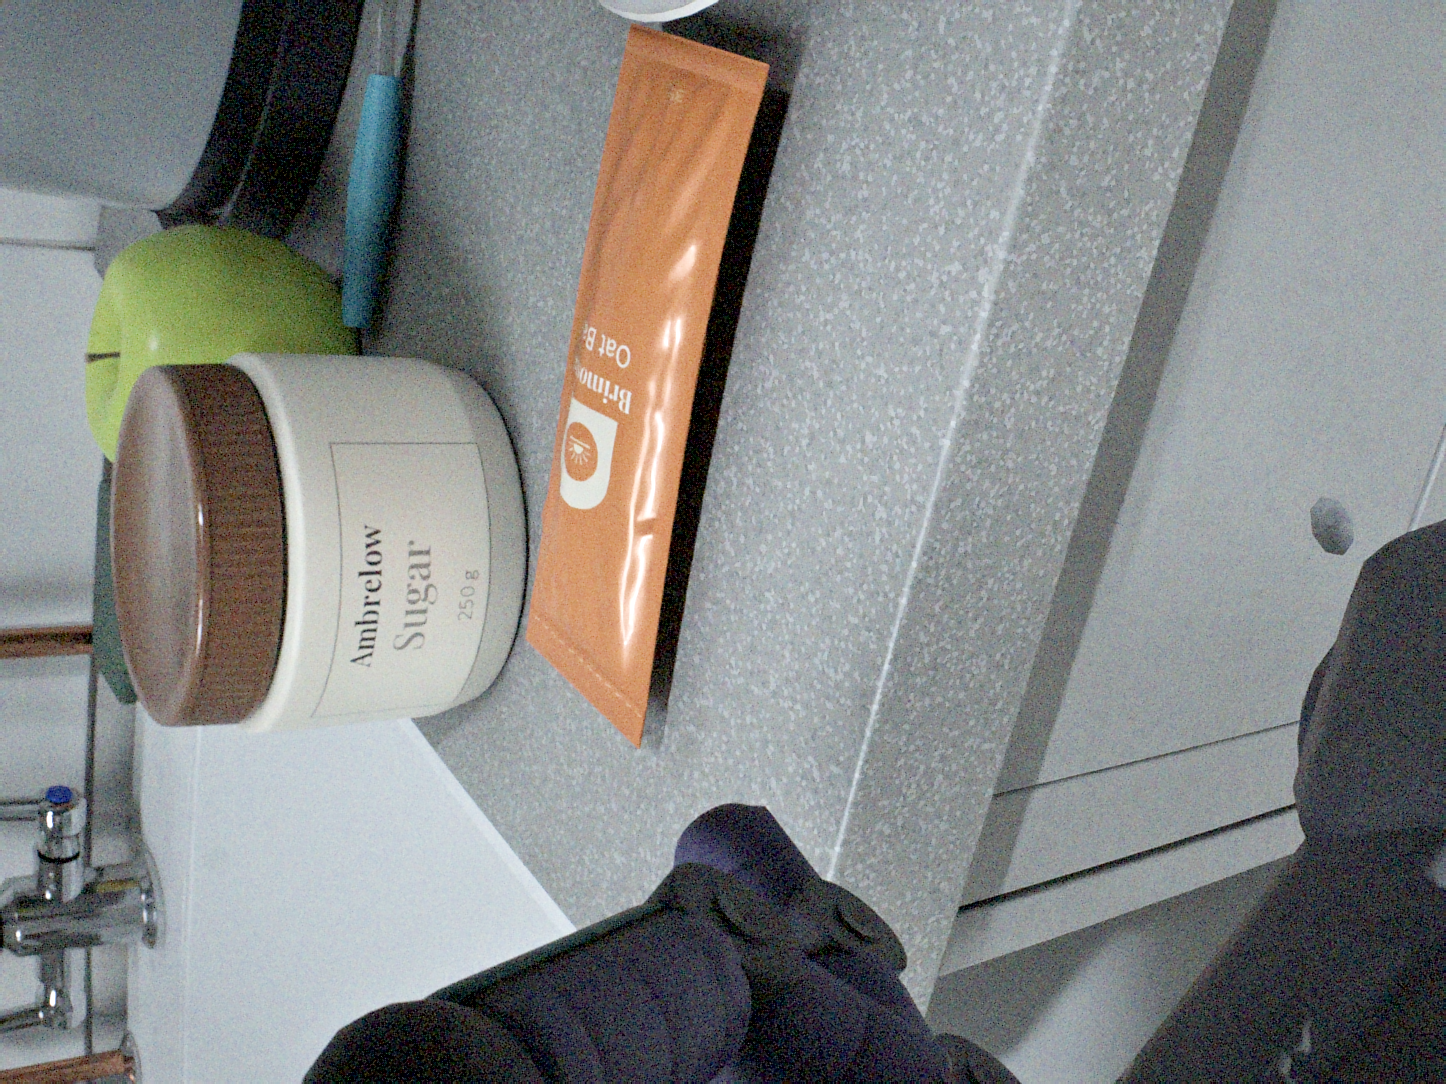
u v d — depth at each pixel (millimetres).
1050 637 318
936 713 269
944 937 297
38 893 666
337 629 305
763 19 281
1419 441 400
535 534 338
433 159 379
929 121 249
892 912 282
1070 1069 420
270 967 714
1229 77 291
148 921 701
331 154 429
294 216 450
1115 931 504
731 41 288
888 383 255
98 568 662
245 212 436
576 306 305
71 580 696
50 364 654
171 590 299
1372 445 383
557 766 332
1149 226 260
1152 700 355
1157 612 343
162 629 305
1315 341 347
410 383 335
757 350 280
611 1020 78
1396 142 340
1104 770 353
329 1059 65
